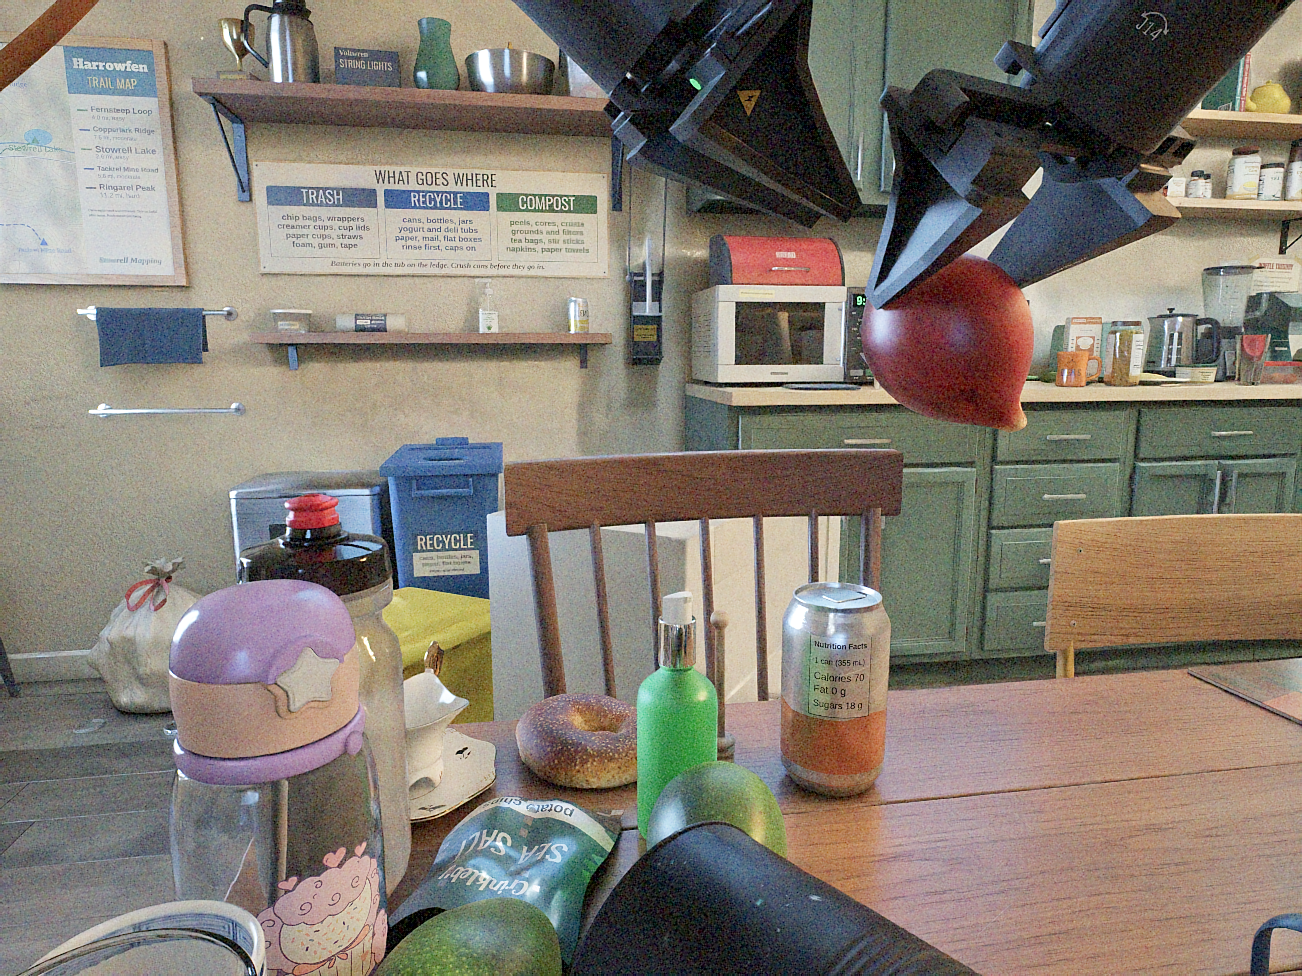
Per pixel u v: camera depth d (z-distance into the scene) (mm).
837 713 481
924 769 531
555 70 2501
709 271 2548
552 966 299
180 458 2499
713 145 277
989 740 571
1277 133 2851
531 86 2283
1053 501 2359
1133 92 267
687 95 303
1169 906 399
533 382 2641
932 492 2300
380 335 2414
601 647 834
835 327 2356
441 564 2151
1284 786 510
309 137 2417
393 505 2109
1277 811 482
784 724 508
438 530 2132
